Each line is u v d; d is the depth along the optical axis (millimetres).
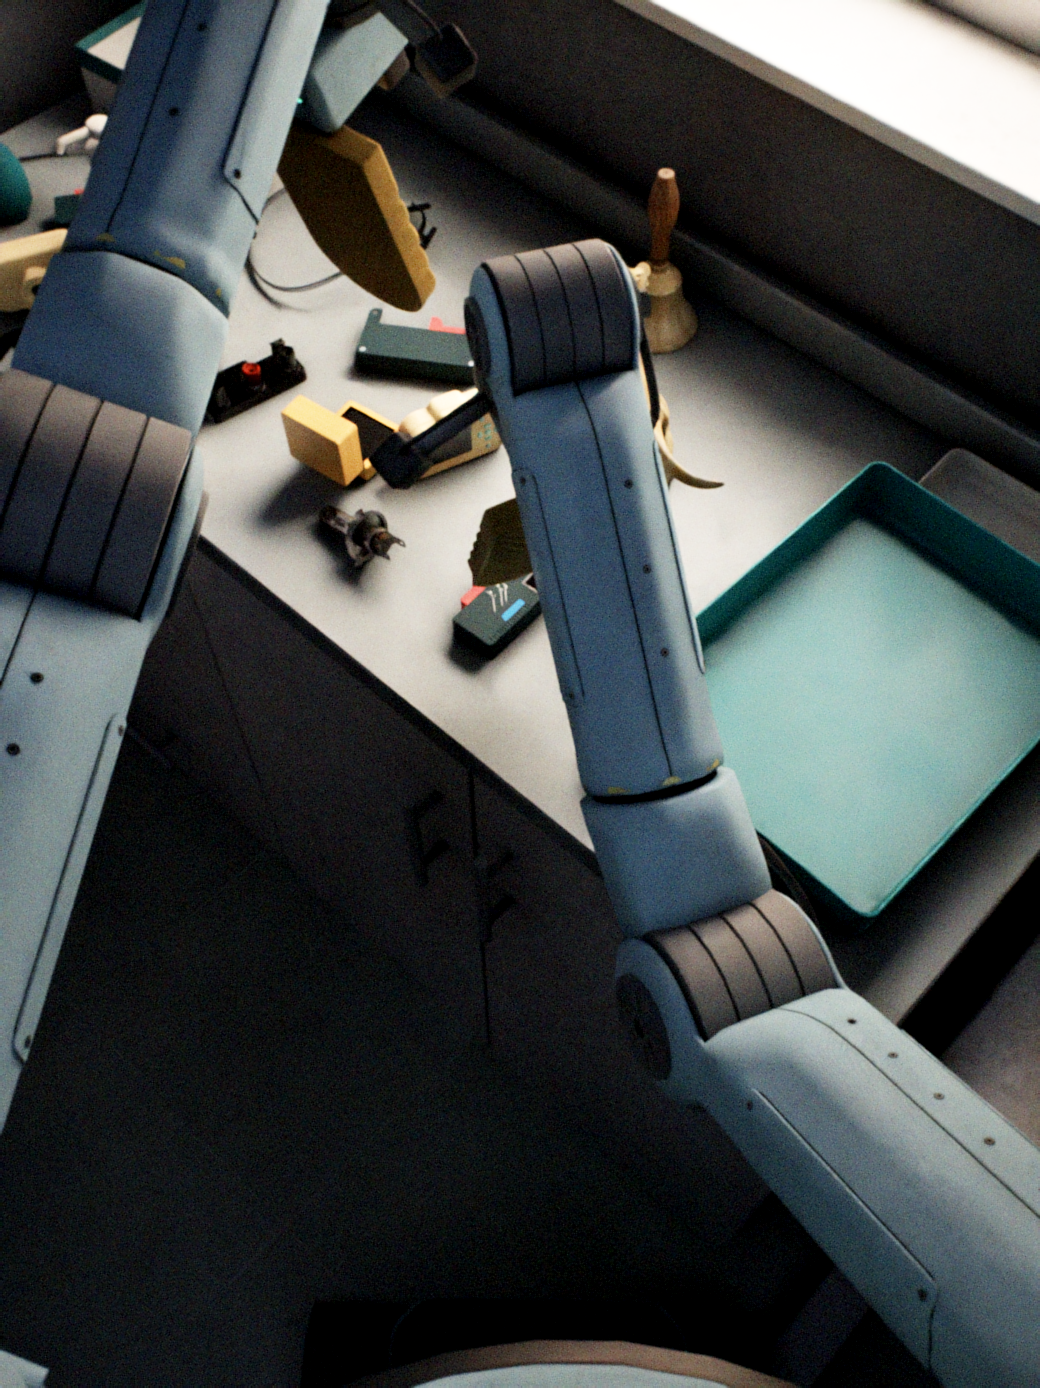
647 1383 325
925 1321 508
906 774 989
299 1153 1686
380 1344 1455
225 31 602
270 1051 1752
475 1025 1620
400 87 1358
